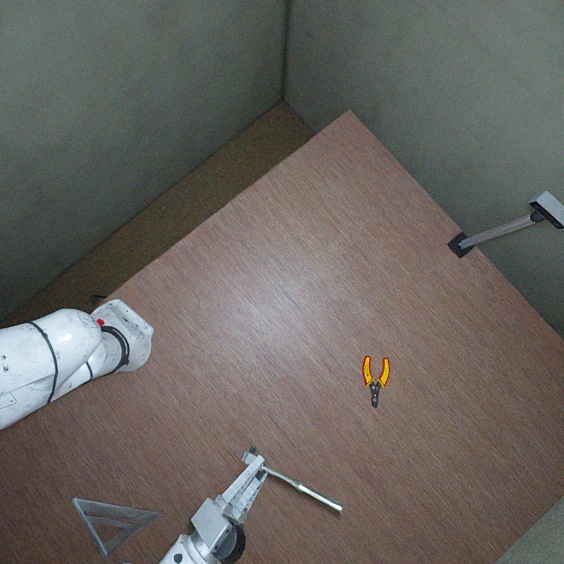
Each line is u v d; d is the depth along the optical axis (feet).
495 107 3.112
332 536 2.571
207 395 2.718
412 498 2.606
